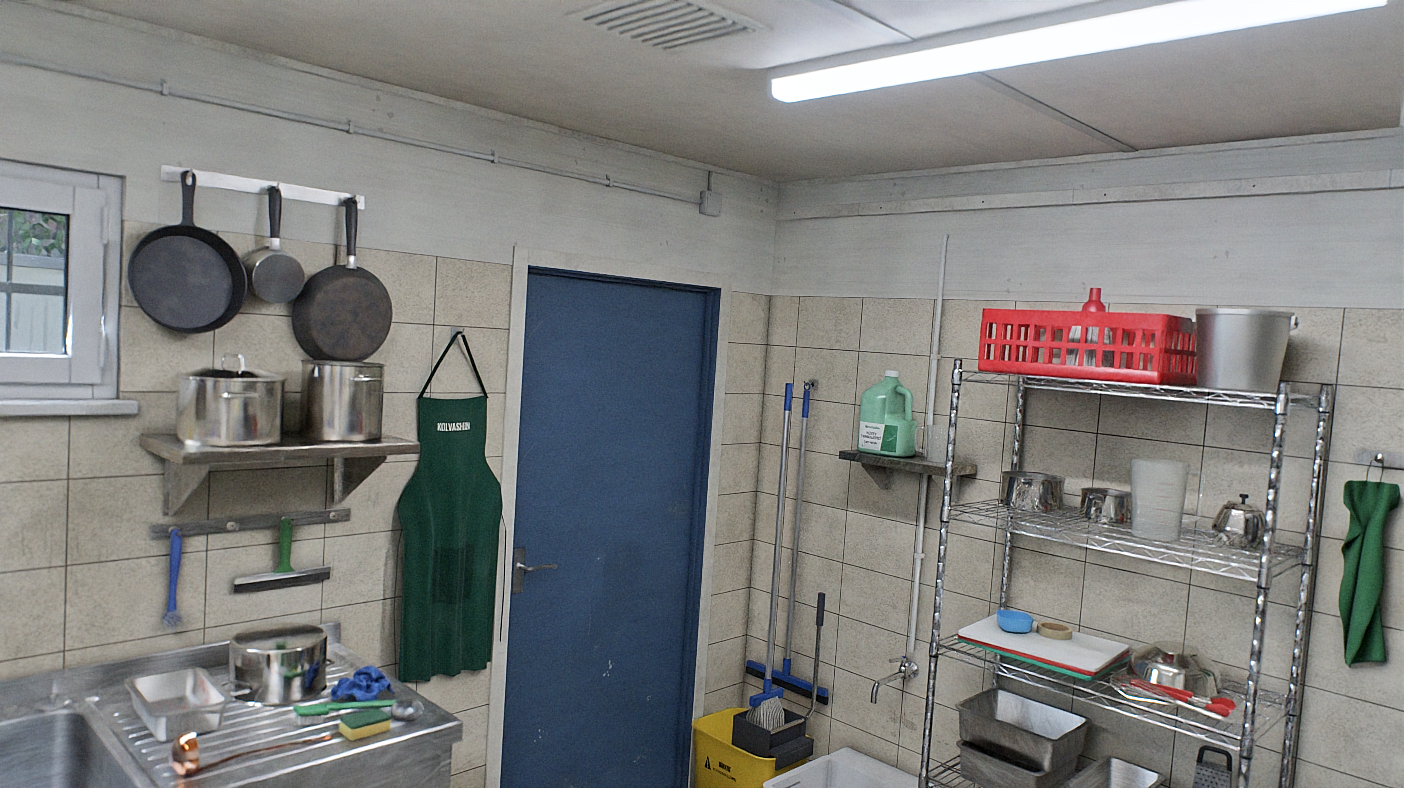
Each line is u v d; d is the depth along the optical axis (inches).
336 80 97.80
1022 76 83.67
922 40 74.98
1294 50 72.37
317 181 97.51
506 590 118.52
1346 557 94.64
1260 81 80.63
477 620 114.37
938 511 128.54
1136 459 110.19
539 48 84.75
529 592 124.29
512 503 117.97
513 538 121.71
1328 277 96.82
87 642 86.46
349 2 75.59
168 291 87.51
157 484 89.41
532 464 122.78
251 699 86.16
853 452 128.46
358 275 98.46
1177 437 107.03
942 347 128.15
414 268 106.06
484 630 114.91
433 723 84.32
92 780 78.85
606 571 133.52
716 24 73.44
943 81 86.81
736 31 75.26
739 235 143.40
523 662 124.63
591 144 122.03
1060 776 108.27
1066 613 116.02
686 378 141.34
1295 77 78.92
